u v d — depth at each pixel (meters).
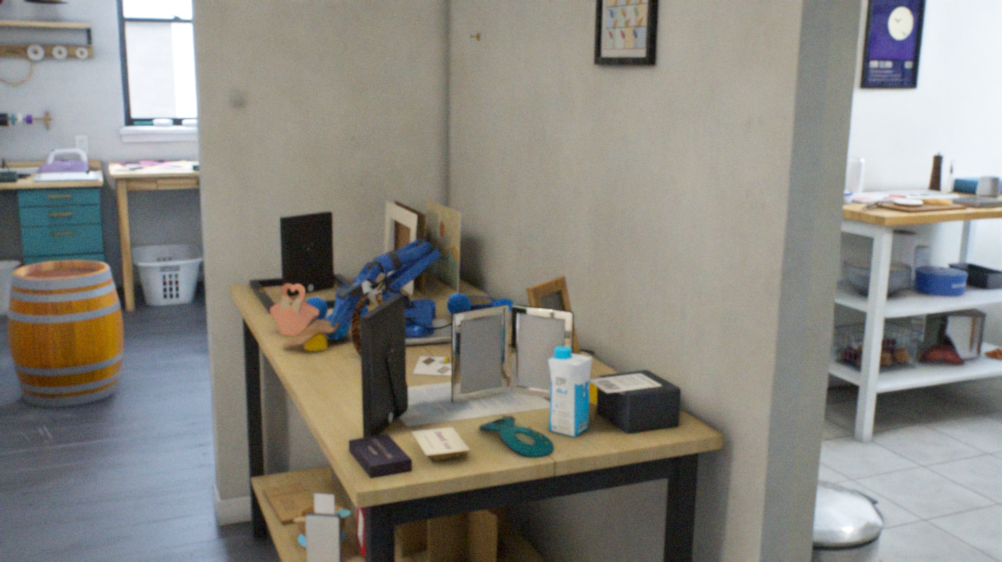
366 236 3.027
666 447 1.694
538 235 2.477
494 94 2.682
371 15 2.891
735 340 1.728
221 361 2.932
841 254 4.300
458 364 1.854
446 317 2.510
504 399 1.900
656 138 1.924
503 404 1.872
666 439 1.711
